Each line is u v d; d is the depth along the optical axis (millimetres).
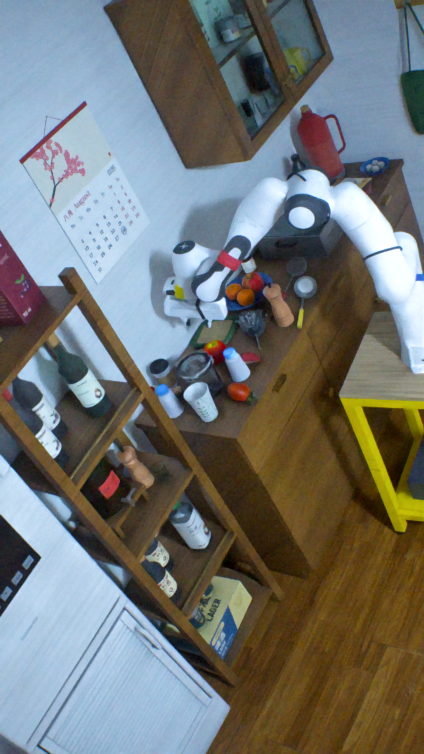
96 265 2338
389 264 2029
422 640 2445
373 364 2374
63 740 1930
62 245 2230
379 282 2046
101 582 1999
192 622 2529
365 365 2386
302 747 2341
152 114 2484
